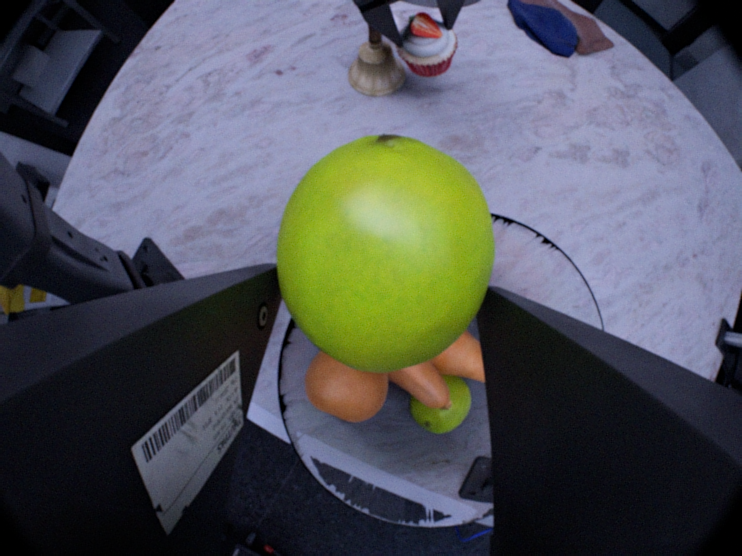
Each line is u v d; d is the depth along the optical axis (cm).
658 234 34.1
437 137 36.1
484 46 35.4
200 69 37.9
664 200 33.9
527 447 5.2
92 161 39.4
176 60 38.2
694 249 33.5
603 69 34.0
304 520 129.3
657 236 34.1
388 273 6.1
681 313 33.9
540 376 5.4
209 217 37.9
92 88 135.3
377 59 30.9
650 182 34.0
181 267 38.3
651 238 34.2
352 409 20.6
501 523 5.2
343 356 7.8
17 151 70.4
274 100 37.2
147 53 38.6
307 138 37.0
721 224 32.6
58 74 113.4
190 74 38.0
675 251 33.9
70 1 72.2
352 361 7.8
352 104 36.6
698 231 33.3
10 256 9.2
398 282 6.2
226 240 37.8
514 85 35.3
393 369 8.4
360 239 6.0
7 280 9.6
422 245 6.0
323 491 128.3
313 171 7.0
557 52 33.6
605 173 34.6
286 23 37.0
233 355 6.3
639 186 34.2
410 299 6.3
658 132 33.6
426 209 6.0
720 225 32.7
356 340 7.0
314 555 129.6
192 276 38.2
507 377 6.8
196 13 38.0
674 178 33.6
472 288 6.9
